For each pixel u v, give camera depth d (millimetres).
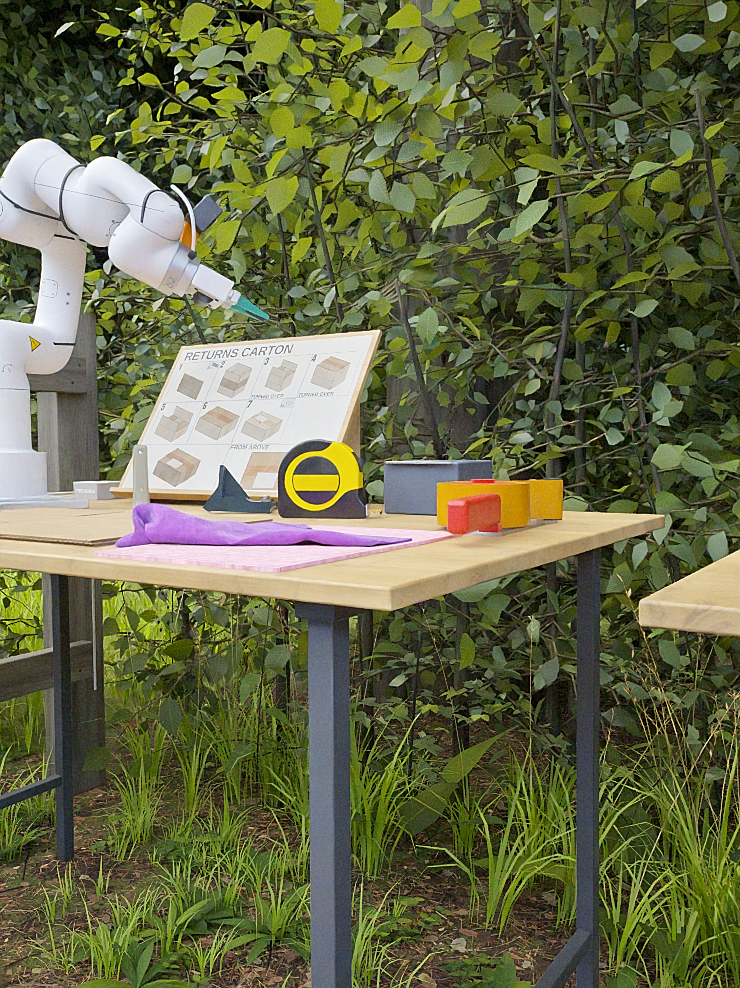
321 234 2081
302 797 1968
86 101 6851
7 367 1402
